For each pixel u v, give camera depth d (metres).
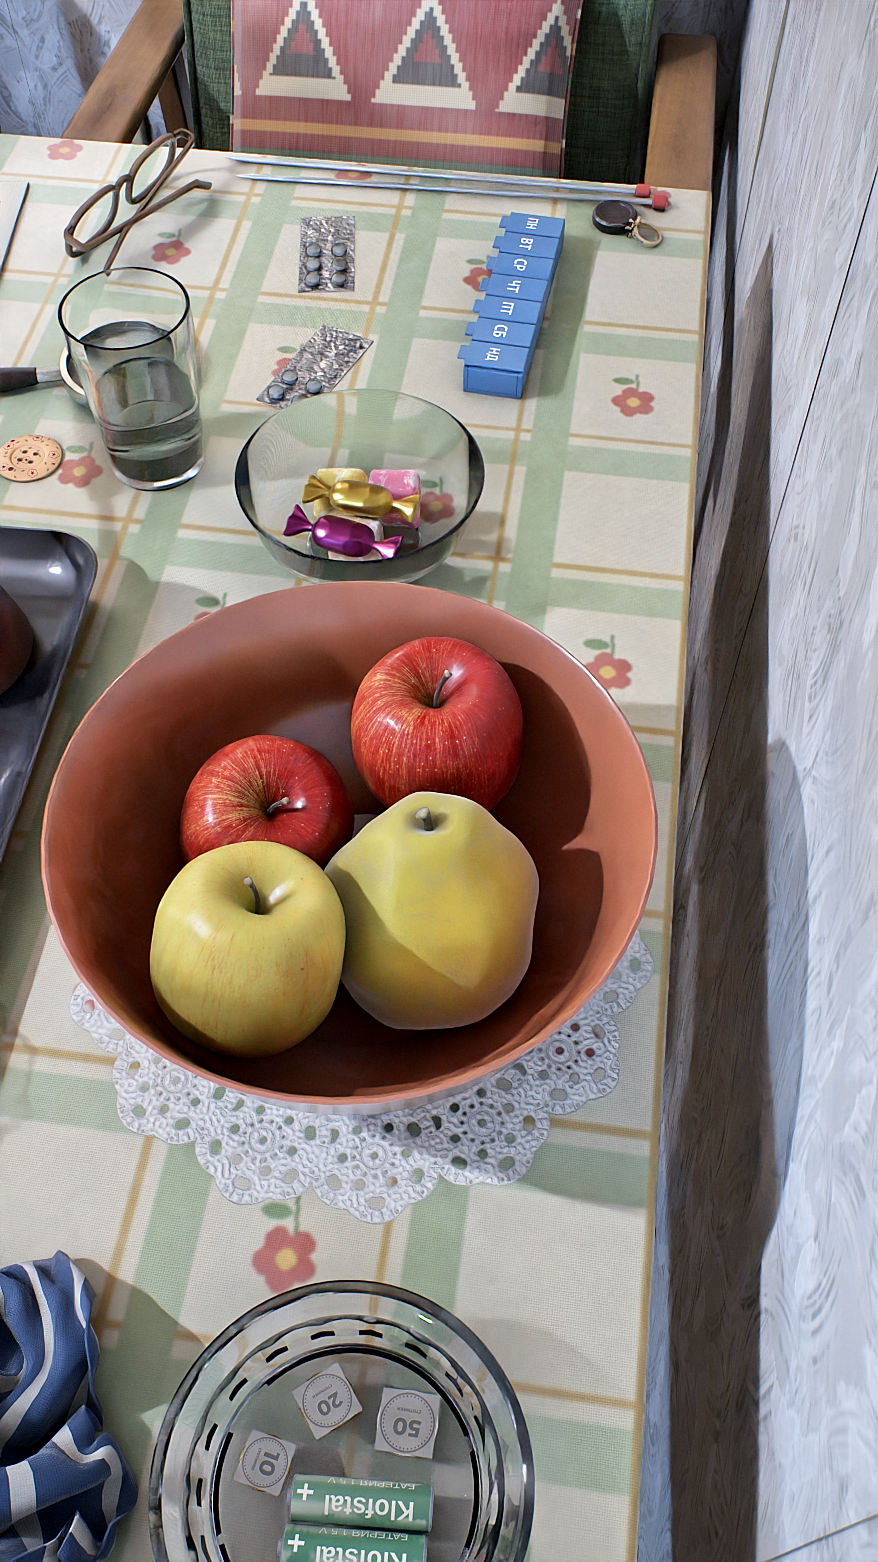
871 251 0.601
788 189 0.924
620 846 0.558
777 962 0.625
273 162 0.954
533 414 0.812
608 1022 0.592
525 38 1.305
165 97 1.538
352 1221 0.547
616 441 0.799
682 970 1.006
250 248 0.903
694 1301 0.756
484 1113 0.570
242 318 0.863
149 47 1.433
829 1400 0.440
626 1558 0.481
